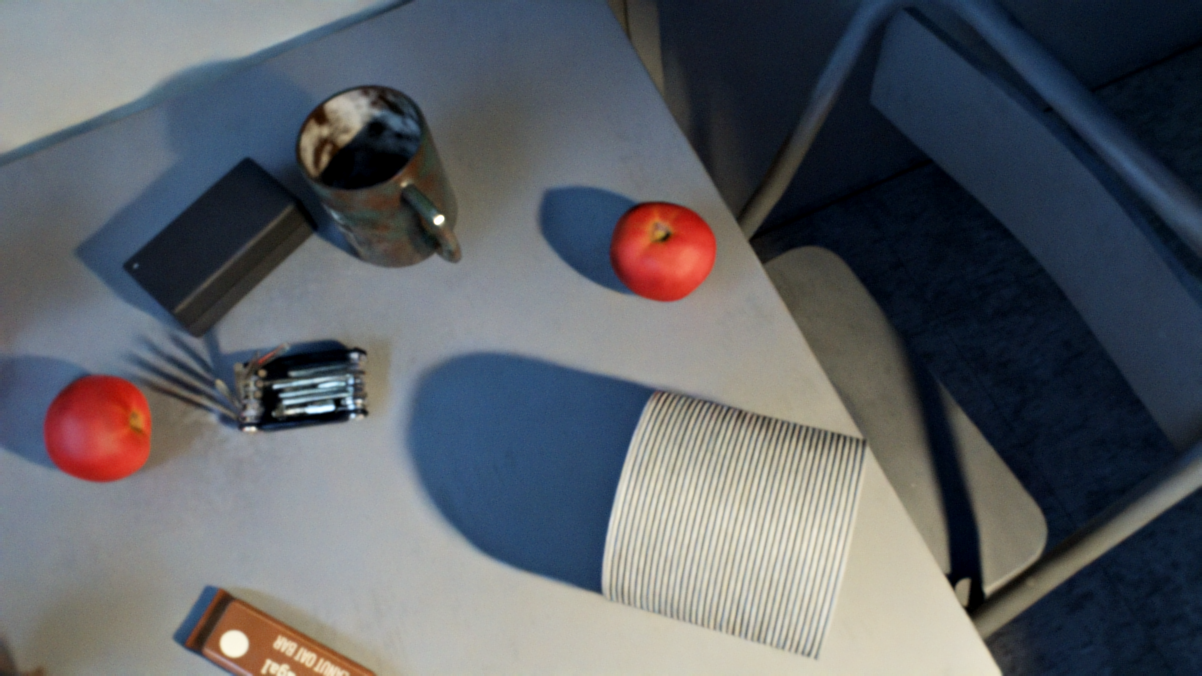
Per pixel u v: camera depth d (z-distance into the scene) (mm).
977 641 571
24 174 778
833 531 491
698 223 641
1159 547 1294
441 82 774
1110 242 700
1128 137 639
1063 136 700
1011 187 776
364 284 707
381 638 605
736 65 1196
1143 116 1557
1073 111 656
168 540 644
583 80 761
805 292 987
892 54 803
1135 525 702
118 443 624
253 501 649
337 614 614
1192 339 658
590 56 770
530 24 789
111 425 622
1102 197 687
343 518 638
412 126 679
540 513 627
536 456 643
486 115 757
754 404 642
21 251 749
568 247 703
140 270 684
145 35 778
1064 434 1366
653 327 671
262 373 670
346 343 690
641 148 731
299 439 664
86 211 758
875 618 582
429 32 796
